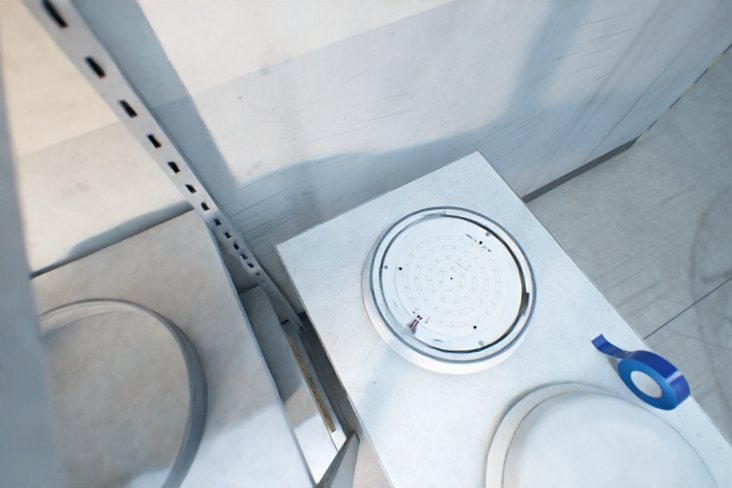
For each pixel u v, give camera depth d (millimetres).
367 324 669
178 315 516
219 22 392
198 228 577
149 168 502
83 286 535
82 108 395
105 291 532
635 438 499
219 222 658
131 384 475
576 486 475
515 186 1416
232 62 437
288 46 456
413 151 817
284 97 517
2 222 144
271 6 406
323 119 593
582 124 1219
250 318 917
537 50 732
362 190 848
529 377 627
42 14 280
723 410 1322
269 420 456
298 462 436
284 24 430
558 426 510
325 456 784
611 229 1655
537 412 540
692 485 474
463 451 579
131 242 567
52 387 474
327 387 1366
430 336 615
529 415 546
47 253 534
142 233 574
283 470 432
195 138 499
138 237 571
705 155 1840
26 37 321
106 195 503
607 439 499
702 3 923
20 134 385
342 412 1329
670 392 539
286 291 1128
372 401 612
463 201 785
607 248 1613
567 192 1745
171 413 460
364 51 520
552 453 493
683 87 1451
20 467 103
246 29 413
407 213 772
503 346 600
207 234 572
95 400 467
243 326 509
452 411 605
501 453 538
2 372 112
